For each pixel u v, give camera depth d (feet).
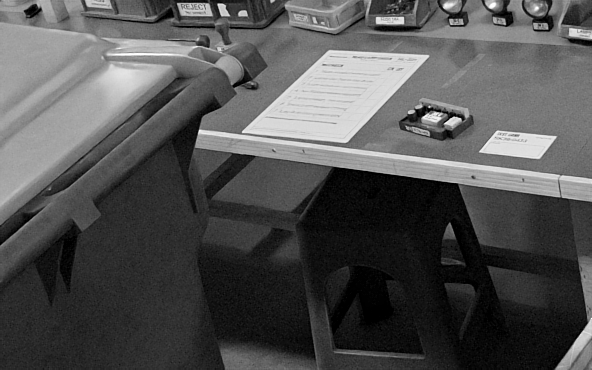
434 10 7.909
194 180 6.257
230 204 10.668
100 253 5.744
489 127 6.549
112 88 5.912
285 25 8.329
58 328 5.578
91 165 5.567
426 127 6.629
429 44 7.555
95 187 5.169
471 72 7.119
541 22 7.313
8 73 6.023
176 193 6.149
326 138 6.859
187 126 5.943
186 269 6.302
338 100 7.207
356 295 9.522
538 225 10.285
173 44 6.187
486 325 9.361
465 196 10.914
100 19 9.234
